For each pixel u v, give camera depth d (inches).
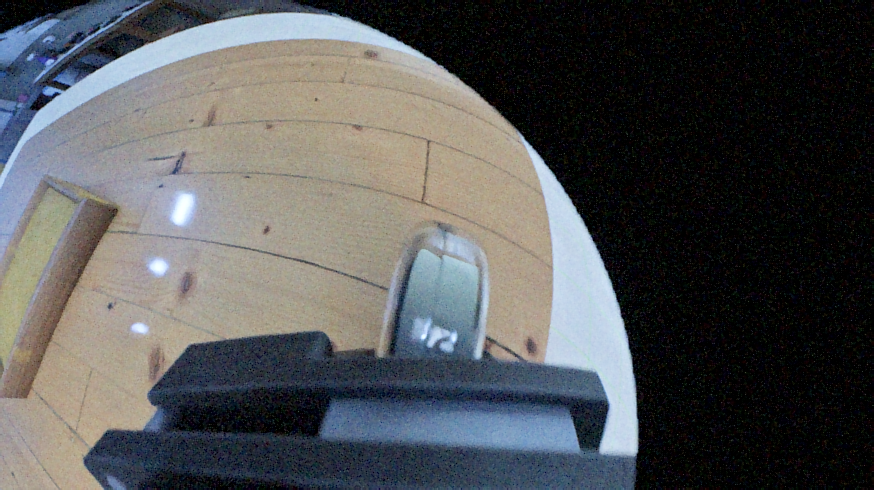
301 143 5.64
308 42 4.30
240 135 6.65
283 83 5.48
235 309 7.11
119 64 11.48
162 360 8.47
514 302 3.43
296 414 2.36
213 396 2.44
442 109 2.90
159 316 8.52
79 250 10.12
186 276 7.94
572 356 2.70
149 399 2.81
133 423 9.17
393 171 4.46
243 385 2.25
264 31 5.17
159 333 8.52
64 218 10.42
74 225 9.29
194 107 7.59
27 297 11.93
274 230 6.38
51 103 18.47
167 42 8.69
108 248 9.99
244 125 6.53
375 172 4.72
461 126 2.80
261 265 6.65
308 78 4.95
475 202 3.46
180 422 3.02
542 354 3.17
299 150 5.71
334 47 3.84
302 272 6.08
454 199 3.76
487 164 2.85
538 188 1.98
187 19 29.02
